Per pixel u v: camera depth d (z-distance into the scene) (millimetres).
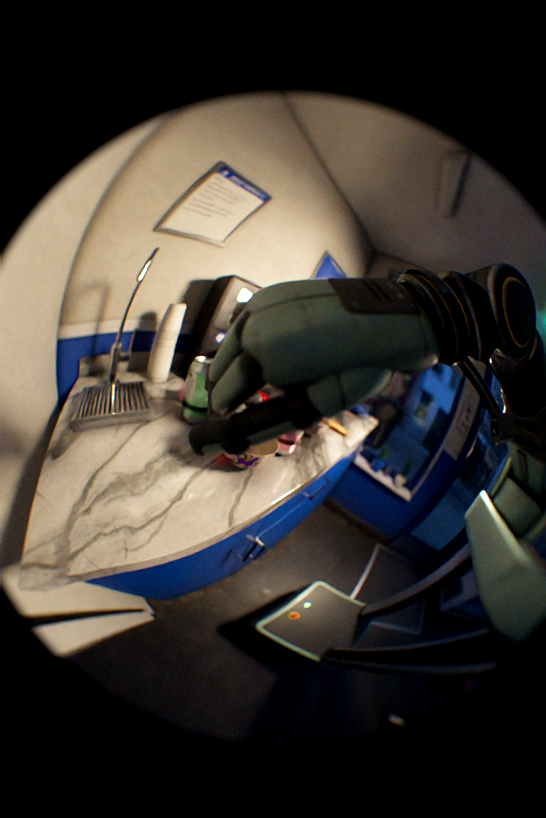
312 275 752
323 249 649
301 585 748
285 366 66
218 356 93
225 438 86
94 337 191
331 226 500
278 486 288
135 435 222
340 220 464
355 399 75
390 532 1215
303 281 71
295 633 243
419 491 1081
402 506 1169
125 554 62
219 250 361
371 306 57
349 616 342
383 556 1073
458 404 898
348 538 1261
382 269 983
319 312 61
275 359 65
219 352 93
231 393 82
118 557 50
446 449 928
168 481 195
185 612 258
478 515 110
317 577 834
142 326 352
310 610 406
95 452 128
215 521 182
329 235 568
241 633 258
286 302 67
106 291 129
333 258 735
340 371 69
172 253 237
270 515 366
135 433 225
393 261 864
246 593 590
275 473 315
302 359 64
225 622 310
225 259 413
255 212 251
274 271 603
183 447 267
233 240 354
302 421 81
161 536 121
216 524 178
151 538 109
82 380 188
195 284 415
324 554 1053
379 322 57
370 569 924
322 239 577
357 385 70
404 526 1134
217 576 443
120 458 165
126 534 86
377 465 1276
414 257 596
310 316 61
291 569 867
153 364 385
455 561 158
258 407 85
